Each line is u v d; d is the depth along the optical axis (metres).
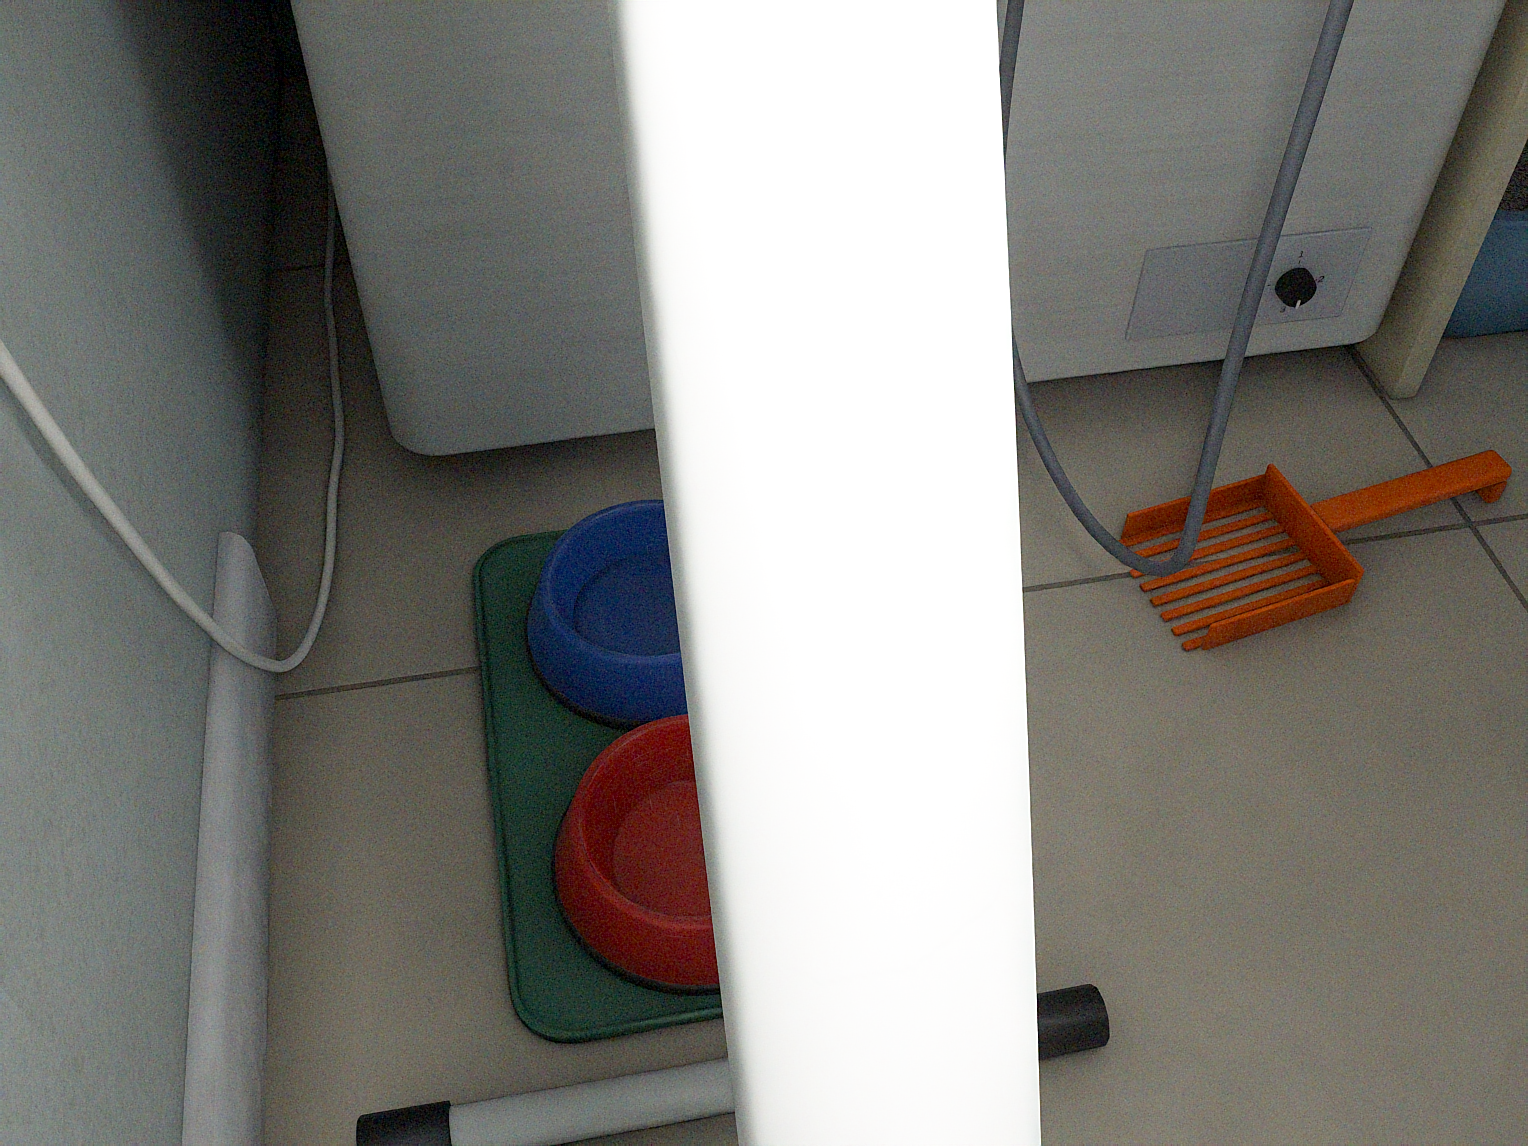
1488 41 0.807
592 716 0.794
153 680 0.630
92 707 0.544
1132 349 0.927
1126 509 0.918
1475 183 0.867
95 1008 0.500
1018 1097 0.097
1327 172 0.850
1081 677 0.829
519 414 0.869
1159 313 0.906
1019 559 0.088
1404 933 0.723
